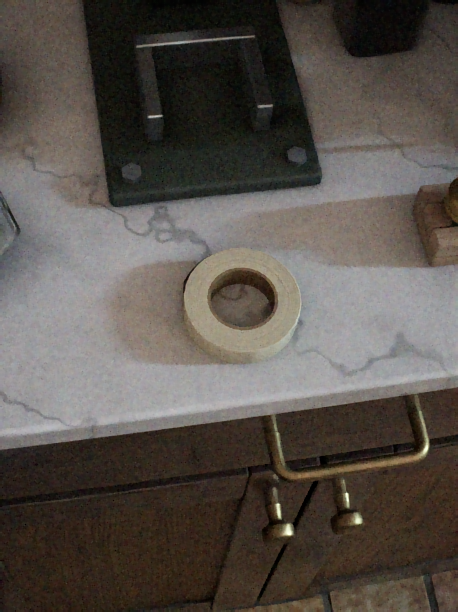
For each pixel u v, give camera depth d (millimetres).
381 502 1045
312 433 796
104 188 746
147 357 689
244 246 732
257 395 682
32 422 663
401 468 925
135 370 684
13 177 746
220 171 742
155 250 726
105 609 1292
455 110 800
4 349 685
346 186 761
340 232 742
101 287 710
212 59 779
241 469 870
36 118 771
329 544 1140
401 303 720
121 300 707
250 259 705
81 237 727
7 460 740
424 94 805
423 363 700
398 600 1520
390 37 800
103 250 723
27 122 769
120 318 701
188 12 809
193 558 1120
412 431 791
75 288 709
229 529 1035
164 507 906
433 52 826
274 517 949
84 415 668
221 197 749
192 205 744
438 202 725
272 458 771
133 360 687
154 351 691
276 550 1121
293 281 700
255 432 772
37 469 766
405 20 786
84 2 811
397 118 793
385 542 1215
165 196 735
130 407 672
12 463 747
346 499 960
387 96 802
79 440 727
